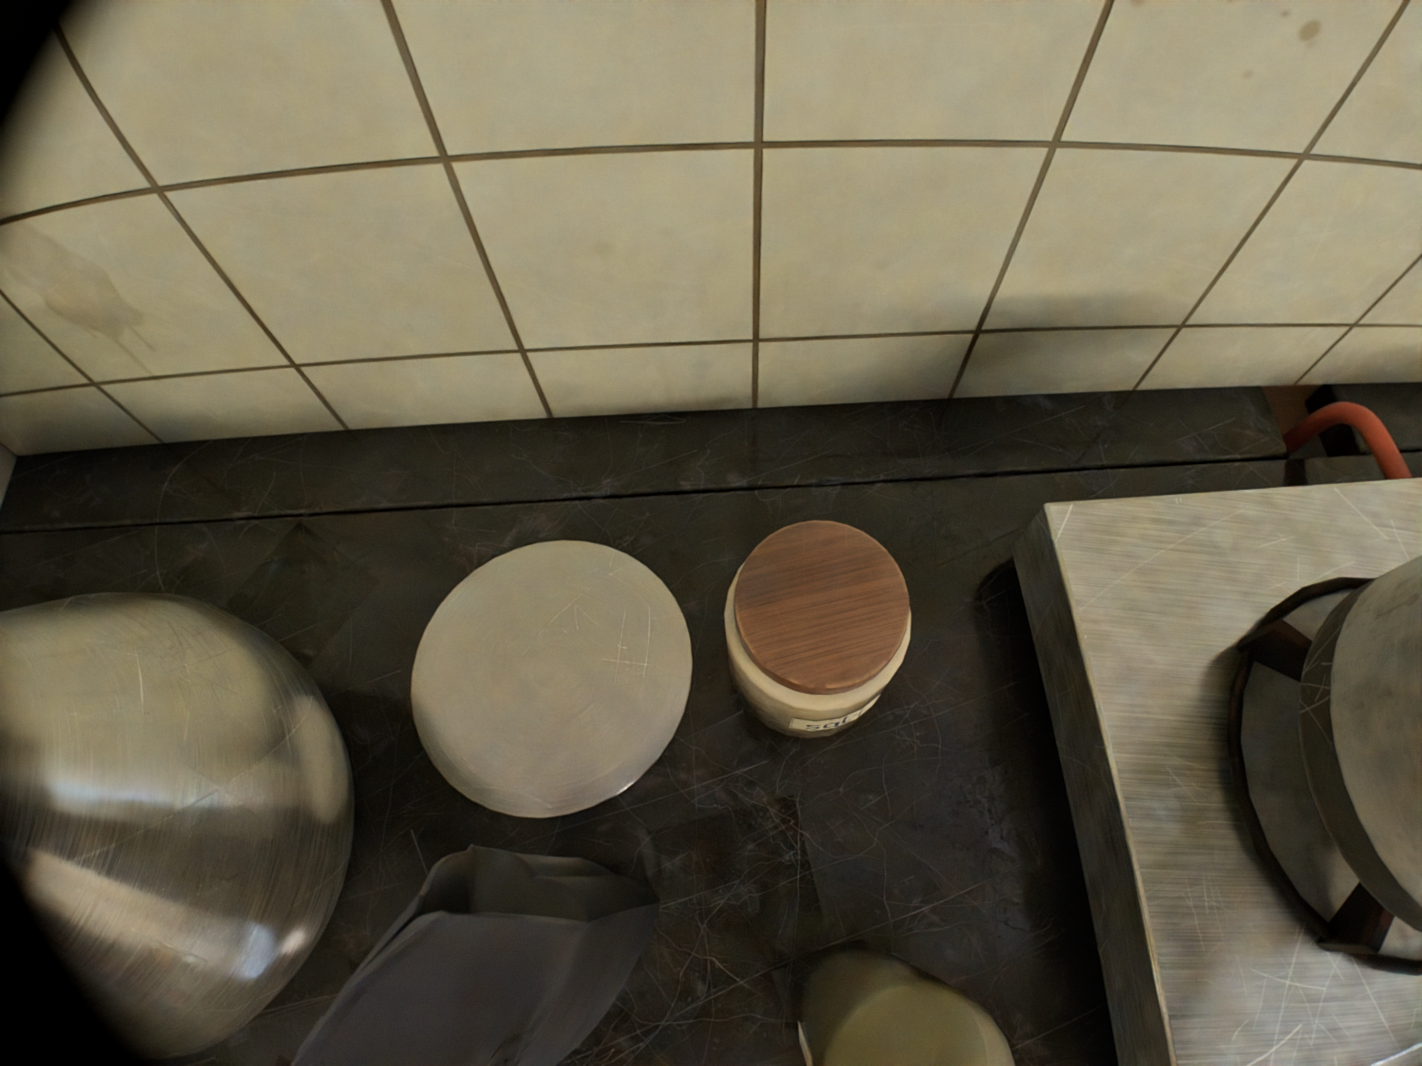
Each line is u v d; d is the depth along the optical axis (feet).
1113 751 1.235
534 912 0.765
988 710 1.543
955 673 1.575
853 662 1.190
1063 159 1.251
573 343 1.569
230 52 0.920
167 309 1.329
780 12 0.986
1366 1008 1.050
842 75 1.081
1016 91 1.123
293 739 1.047
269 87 0.979
